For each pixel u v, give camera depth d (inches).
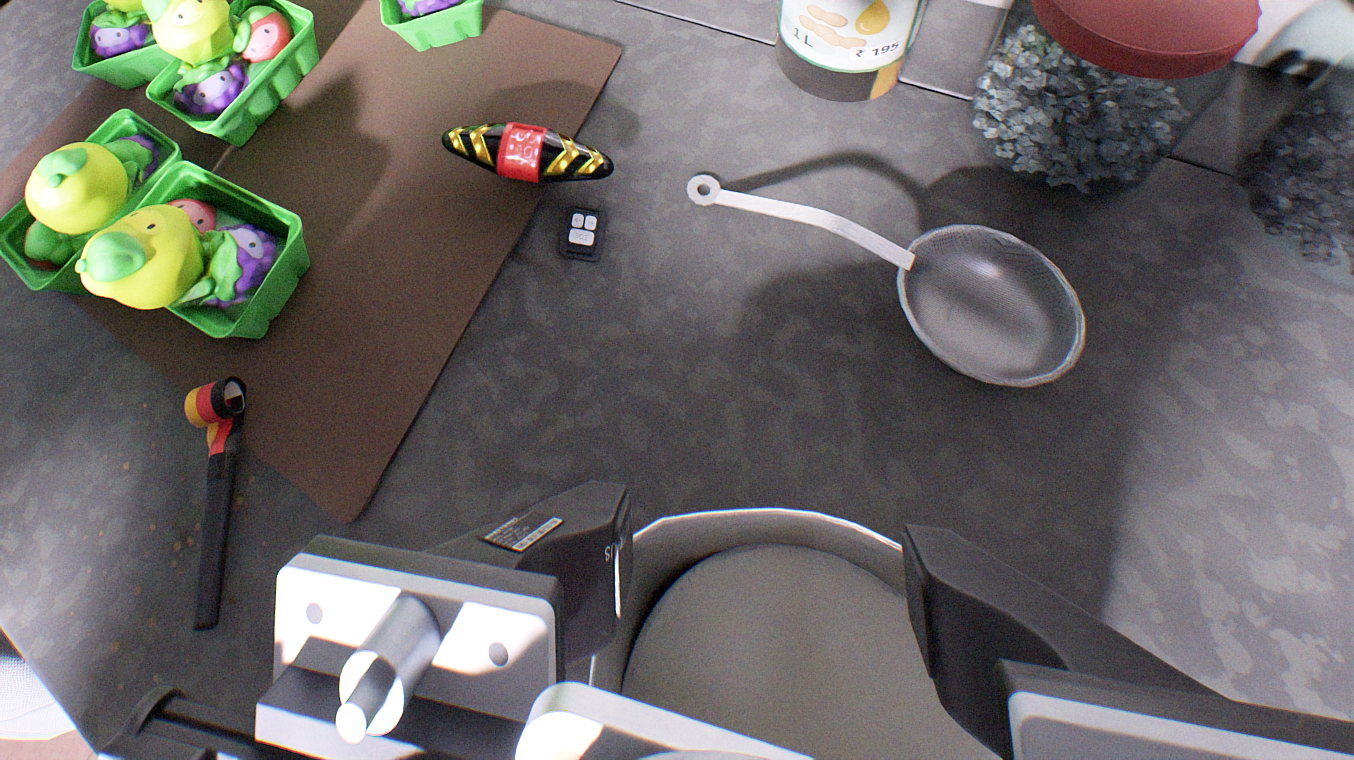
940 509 12.84
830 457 13.67
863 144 17.44
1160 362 13.49
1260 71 16.49
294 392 16.47
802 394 14.42
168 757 4.00
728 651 11.33
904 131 17.43
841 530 10.50
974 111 17.36
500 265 17.33
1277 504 11.94
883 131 17.54
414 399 15.81
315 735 3.96
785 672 11.05
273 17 21.75
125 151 19.29
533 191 18.38
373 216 18.93
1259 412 12.73
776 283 15.86
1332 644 10.86
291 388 16.55
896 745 10.32
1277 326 13.44
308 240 18.90
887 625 11.13
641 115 19.31
